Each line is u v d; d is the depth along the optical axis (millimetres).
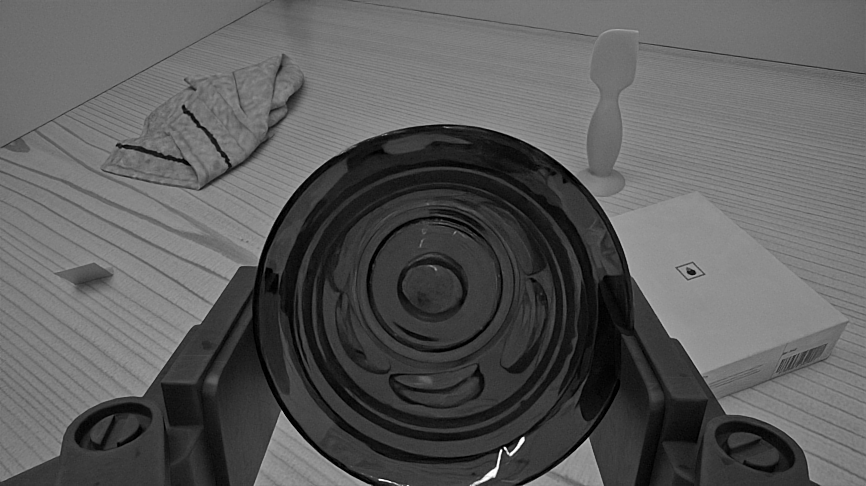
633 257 488
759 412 427
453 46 913
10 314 577
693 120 703
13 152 806
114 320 557
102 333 547
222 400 91
